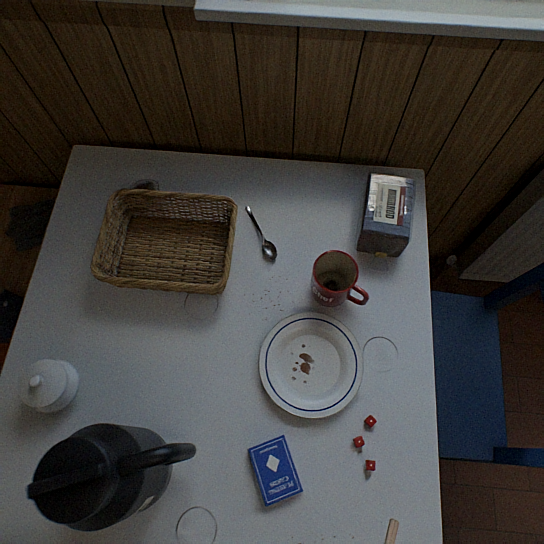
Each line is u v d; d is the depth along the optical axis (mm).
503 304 1076
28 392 700
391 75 847
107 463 511
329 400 751
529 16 714
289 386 770
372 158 1090
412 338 810
